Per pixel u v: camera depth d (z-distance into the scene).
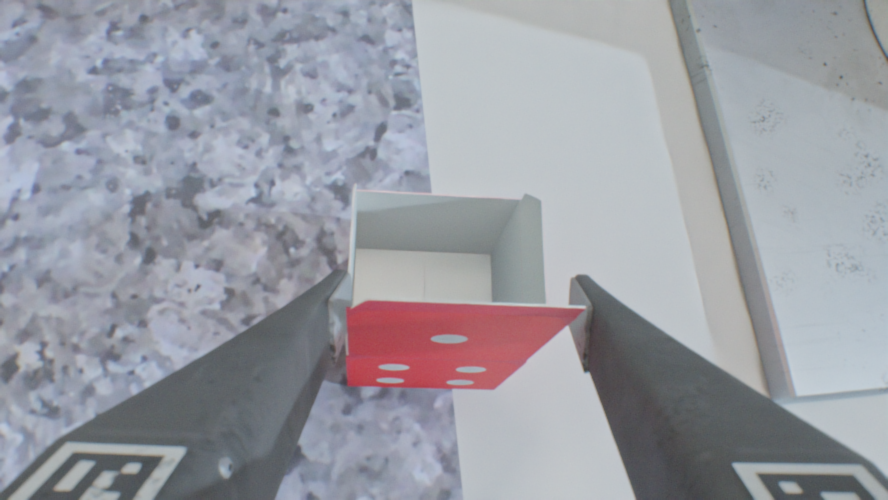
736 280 0.270
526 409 0.244
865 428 0.255
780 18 0.299
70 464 0.079
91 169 0.256
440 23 0.297
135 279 0.244
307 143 0.269
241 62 0.279
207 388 0.100
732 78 0.285
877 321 0.254
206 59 0.278
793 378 0.242
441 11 0.299
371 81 0.282
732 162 0.272
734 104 0.280
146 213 0.253
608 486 0.238
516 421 0.242
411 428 0.237
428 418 0.238
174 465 0.079
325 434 0.233
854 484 0.076
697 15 0.294
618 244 0.270
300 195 0.262
